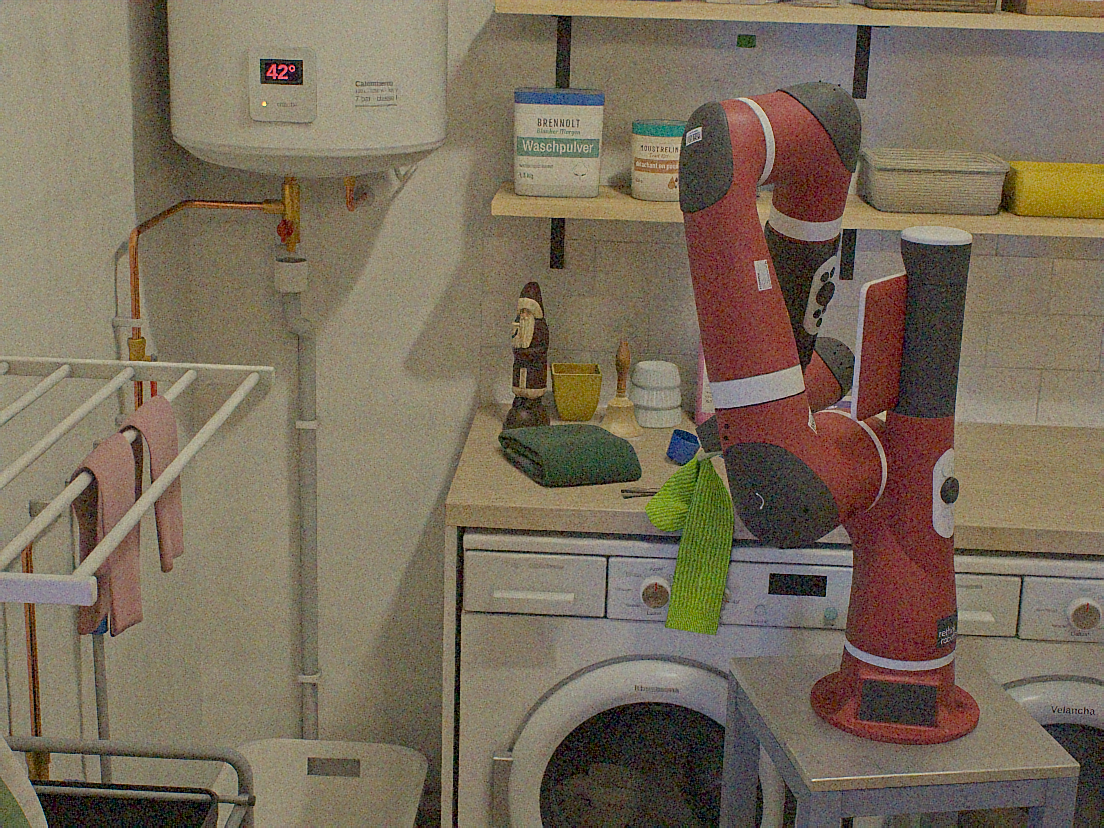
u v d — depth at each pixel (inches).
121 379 73.47
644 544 101.42
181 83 103.93
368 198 120.11
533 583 102.25
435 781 132.14
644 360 122.09
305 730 129.87
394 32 101.85
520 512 101.40
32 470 91.15
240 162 103.36
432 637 128.98
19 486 89.27
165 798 82.02
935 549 81.97
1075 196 110.26
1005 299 119.67
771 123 76.72
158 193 113.32
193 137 103.82
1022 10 107.67
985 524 100.45
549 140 111.68
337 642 129.47
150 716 116.75
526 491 103.85
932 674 83.00
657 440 115.22
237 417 125.14
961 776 79.76
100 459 61.37
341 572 127.95
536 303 114.08
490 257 120.67
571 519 101.36
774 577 101.36
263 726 131.62
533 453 106.65
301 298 122.55
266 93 100.43
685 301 120.82
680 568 100.82
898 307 79.24
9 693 89.07
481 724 105.02
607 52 116.95
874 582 82.84
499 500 102.05
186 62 103.05
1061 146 117.13
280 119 100.79
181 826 82.62
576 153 111.93
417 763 125.30
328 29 99.85
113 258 103.98
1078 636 101.24
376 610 128.62
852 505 79.43
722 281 76.15
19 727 90.80
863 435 80.79
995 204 110.58
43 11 89.90
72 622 99.00
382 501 126.31
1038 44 115.42
